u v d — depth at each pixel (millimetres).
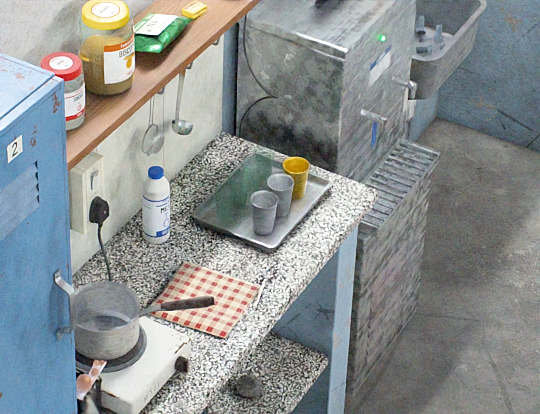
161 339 3658
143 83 3618
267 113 4425
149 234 4020
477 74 5941
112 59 3517
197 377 3658
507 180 5814
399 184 4659
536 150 5964
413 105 5134
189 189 4221
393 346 5082
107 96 3570
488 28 5826
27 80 2768
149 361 3598
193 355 3715
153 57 3706
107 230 4017
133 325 3568
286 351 4437
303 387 4328
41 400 3045
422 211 4844
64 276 2986
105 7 3526
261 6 4344
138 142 4029
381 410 4852
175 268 3962
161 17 3774
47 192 2843
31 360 2966
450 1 5139
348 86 4281
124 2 3783
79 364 3572
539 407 4890
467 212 5653
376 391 4916
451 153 5934
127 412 3513
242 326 3802
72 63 3419
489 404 4891
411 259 4859
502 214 5652
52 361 3039
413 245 4848
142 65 3677
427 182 4805
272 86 4372
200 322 3792
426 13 5200
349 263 4332
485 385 4957
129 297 3642
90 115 3509
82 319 3670
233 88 4450
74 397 3161
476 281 5354
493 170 5860
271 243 4050
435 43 5148
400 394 4910
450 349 5081
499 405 4890
